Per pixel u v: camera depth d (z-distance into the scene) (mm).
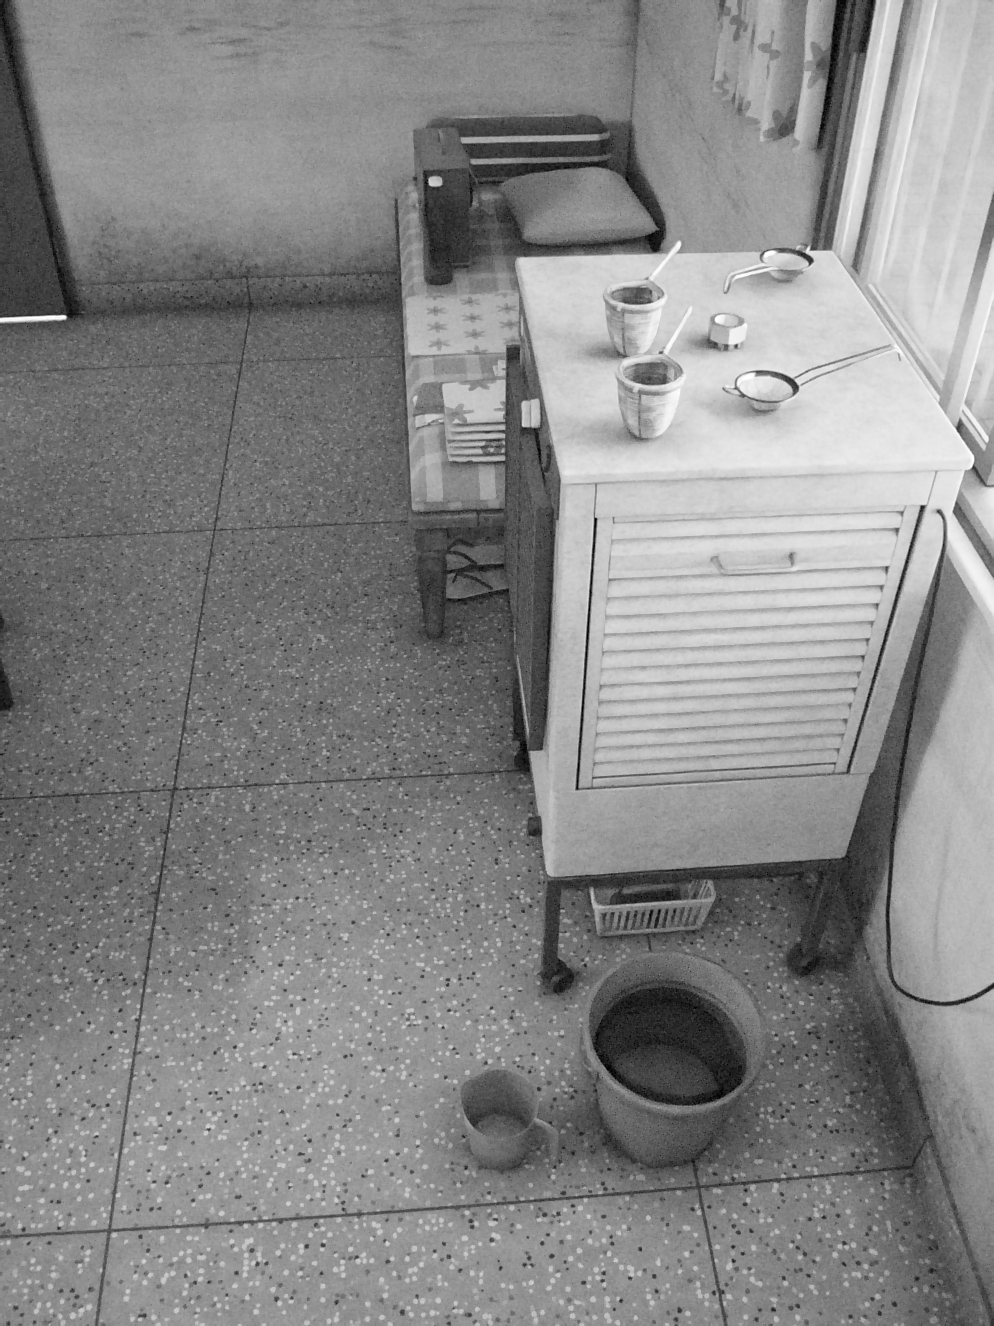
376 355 3838
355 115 3713
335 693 2689
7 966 2156
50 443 3447
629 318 1532
